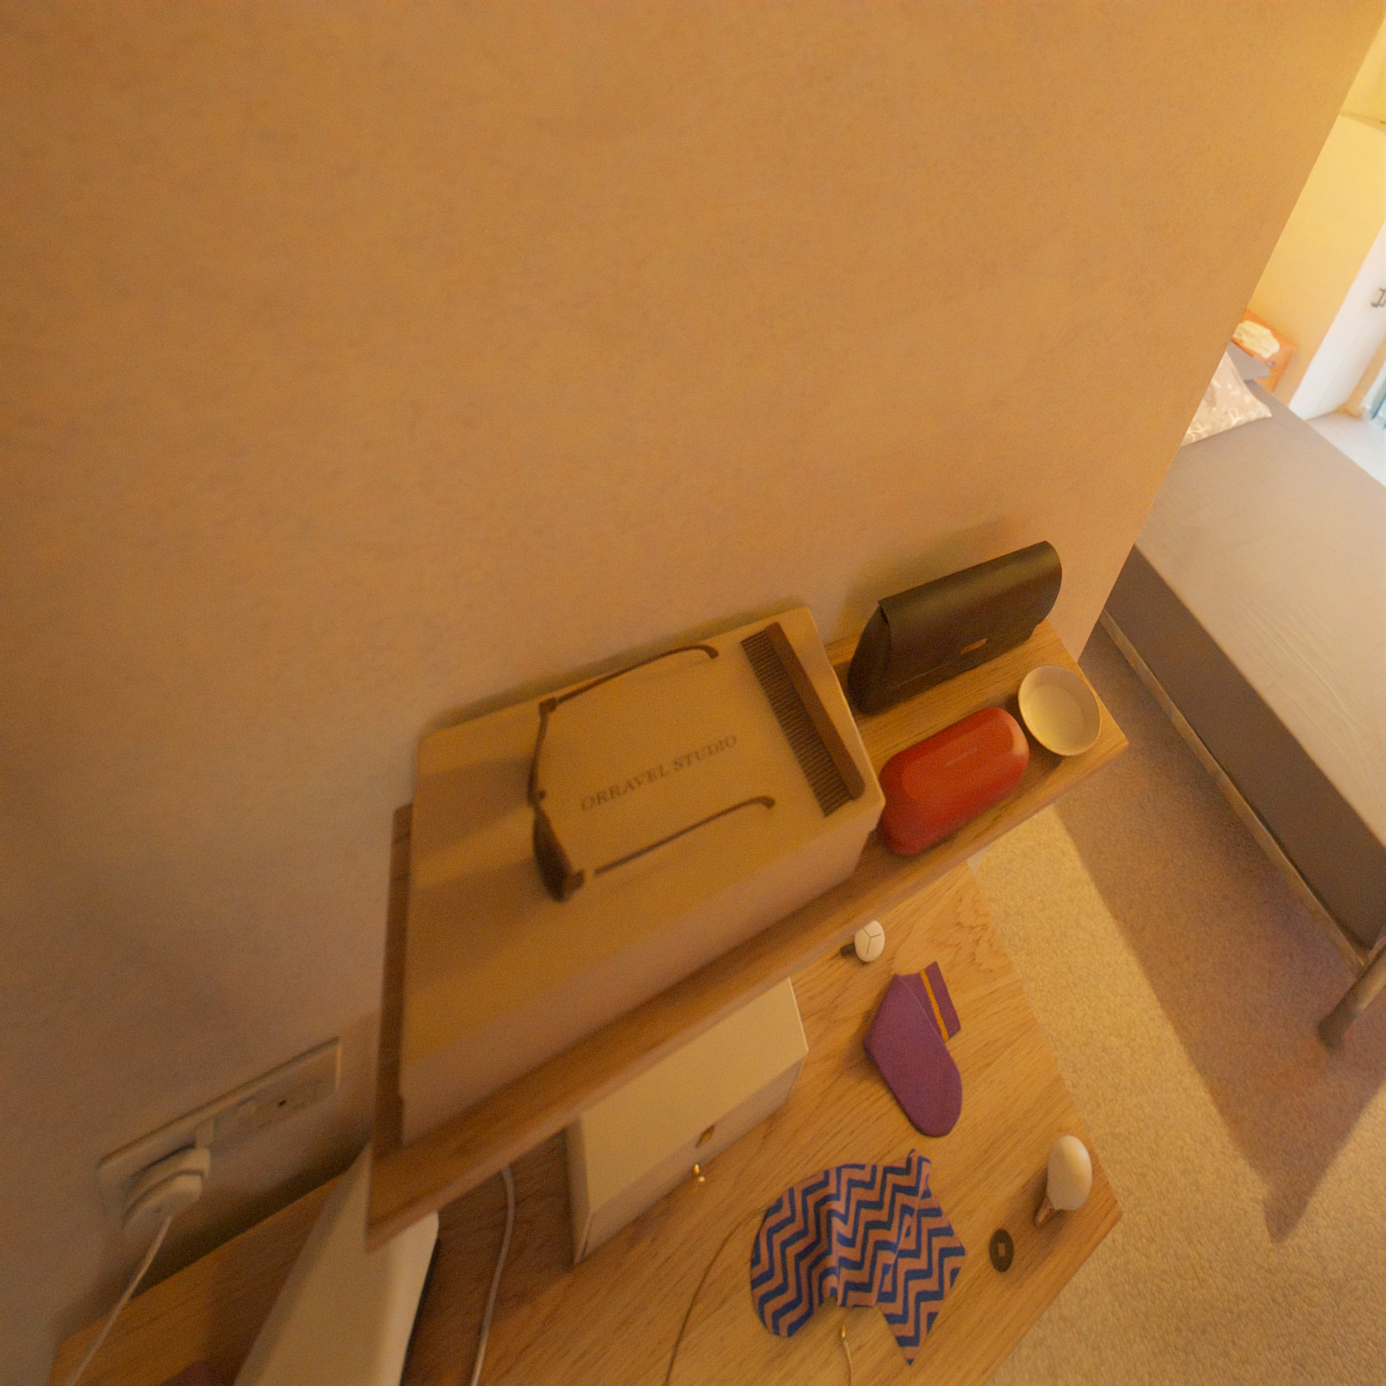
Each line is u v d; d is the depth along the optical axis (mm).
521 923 491
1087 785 2082
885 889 649
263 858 555
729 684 666
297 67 369
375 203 412
